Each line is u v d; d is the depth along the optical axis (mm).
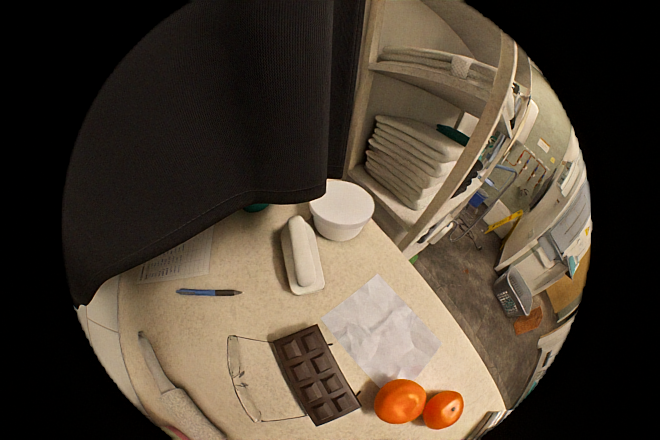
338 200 271
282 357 147
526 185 1212
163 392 60
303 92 62
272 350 172
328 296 231
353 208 261
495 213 1582
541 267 664
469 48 248
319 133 86
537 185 1024
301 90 60
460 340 178
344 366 165
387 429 94
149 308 160
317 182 115
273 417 106
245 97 58
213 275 229
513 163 1312
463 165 215
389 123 365
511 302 820
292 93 60
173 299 186
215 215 103
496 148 587
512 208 1544
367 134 506
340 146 125
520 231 1163
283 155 88
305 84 58
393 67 227
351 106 99
